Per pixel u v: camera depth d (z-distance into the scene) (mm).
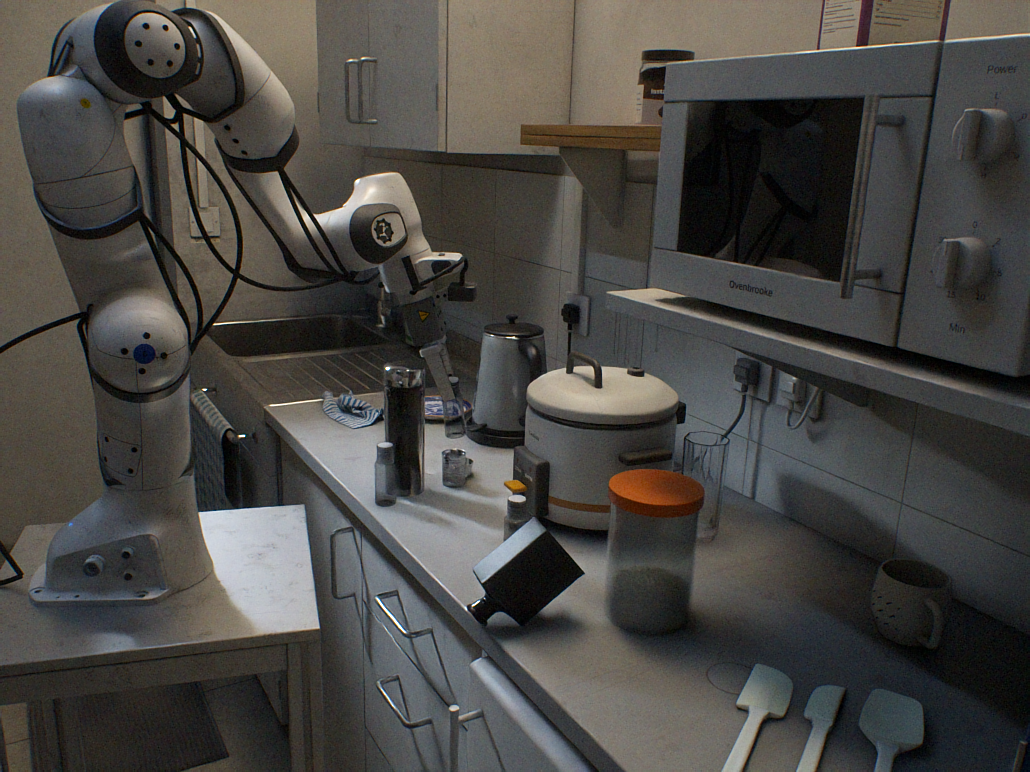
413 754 1440
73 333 2681
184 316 1115
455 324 2411
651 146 1359
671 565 1258
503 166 2106
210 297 2741
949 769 861
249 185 1240
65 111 977
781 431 1425
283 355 2355
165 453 1118
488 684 1070
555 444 1311
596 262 1811
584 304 1850
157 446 1108
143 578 1136
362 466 1591
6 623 1071
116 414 1076
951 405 721
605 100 1736
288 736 2251
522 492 1370
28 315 2608
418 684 1384
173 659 1045
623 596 1083
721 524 1399
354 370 2256
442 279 2449
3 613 1092
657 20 1579
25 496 2731
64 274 2627
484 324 2265
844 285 769
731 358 1504
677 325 1003
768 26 1362
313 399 1974
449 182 2344
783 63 854
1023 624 1110
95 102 1001
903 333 774
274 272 2820
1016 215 677
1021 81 662
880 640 1084
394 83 1858
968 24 1091
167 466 1125
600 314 1820
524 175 2014
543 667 1005
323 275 1330
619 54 1682
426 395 2036
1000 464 1112
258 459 2039
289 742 2187
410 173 2552
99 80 1003
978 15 1078
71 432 2750
